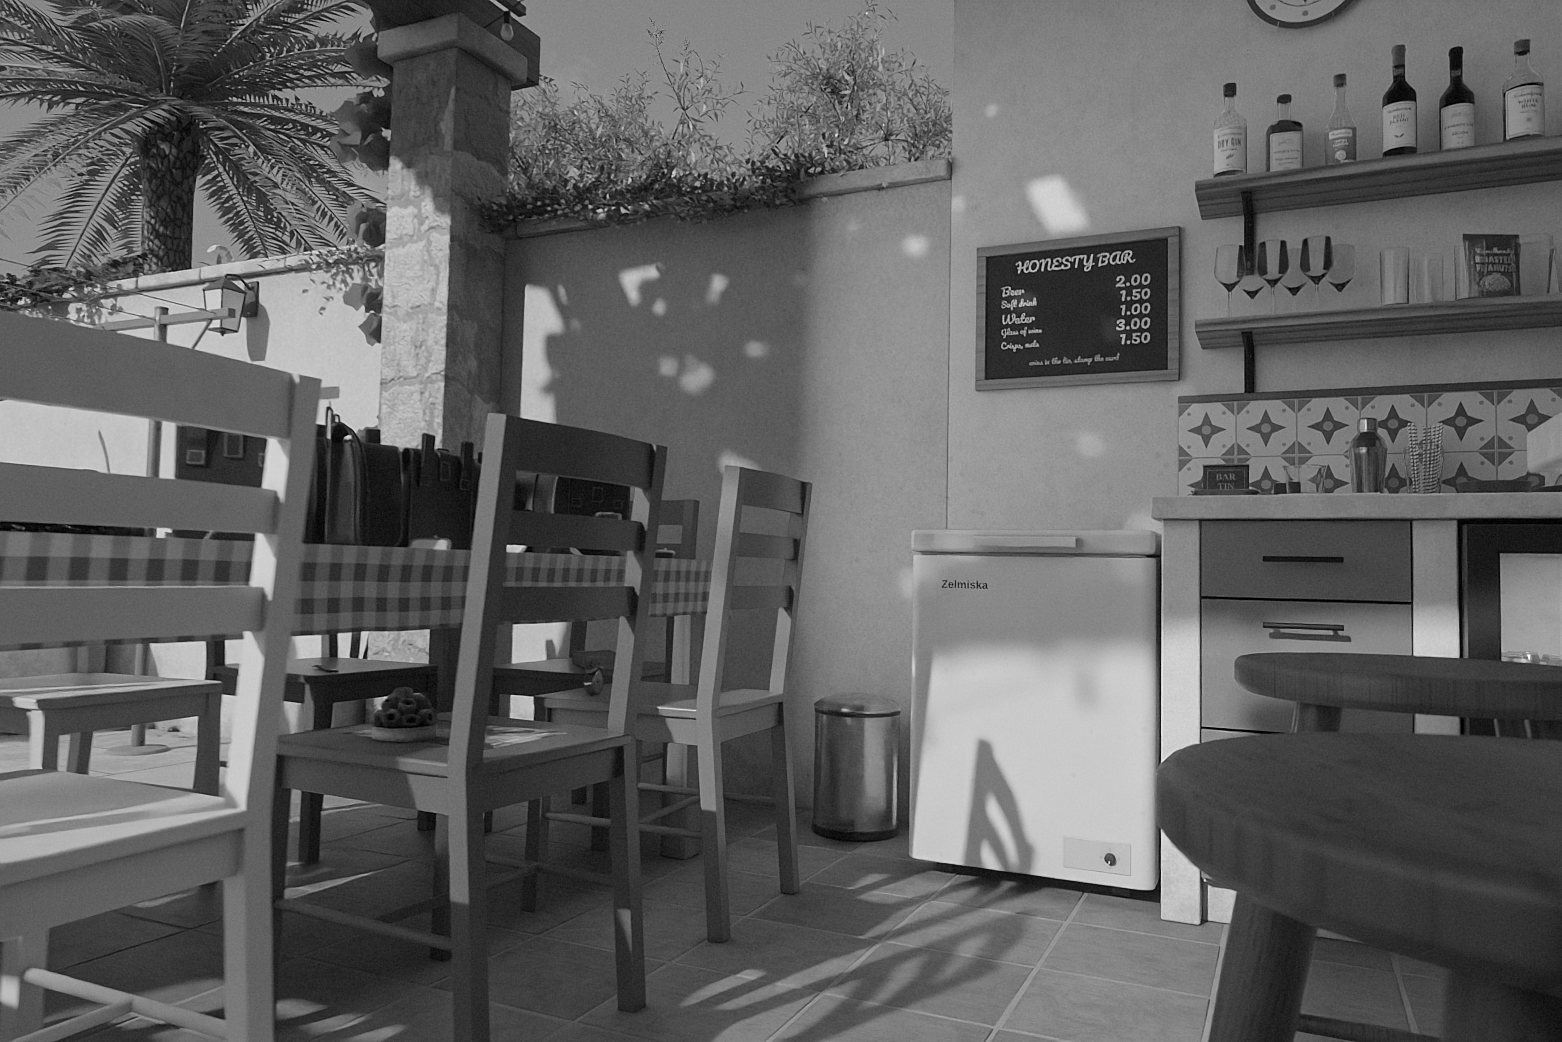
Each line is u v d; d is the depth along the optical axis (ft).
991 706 8.537
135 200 36.141
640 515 6.079
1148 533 8.107
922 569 8.846
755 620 11.503
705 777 7.161
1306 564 7.452
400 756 5.186
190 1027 4.106
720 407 11.841
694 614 8.977
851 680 11.001
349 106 12.504
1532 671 3.317
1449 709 2.913
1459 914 0.962
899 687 10.780
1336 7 9.378
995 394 10.546
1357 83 9.356
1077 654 8.281
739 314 11.810
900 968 6.676
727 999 6.127
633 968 5.927
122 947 6.740
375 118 12.862
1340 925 1.063
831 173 12.075
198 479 5.968
